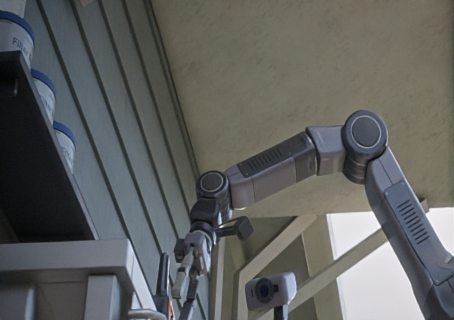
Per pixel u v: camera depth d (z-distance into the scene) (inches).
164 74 146.40
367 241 163.65
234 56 145.45
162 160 143.22
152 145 137.92
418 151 158.65
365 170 78.99
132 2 130.86
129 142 127.70
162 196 143.36
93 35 115.27
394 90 149.34
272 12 139.39
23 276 51.95
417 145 157.67
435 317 74.39
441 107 151.56
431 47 143.08
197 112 153.88
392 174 77.80
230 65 146.73
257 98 151.38
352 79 148.01
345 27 140.94
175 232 149.20
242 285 176.01
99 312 50.61
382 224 77.99
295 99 151.30
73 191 86.58
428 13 138.65
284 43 143.40
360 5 138.04
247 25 141.20
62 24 105.70
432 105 151.32
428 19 139.42
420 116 153.07
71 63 107.82
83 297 53.12
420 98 150.35
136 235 129.35
